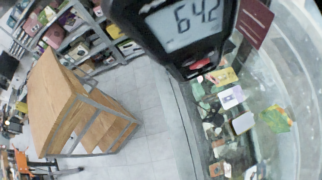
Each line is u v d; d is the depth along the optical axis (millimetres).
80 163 1431
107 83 1725
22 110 1245
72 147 677
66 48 1350
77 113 600
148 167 1169
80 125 1040
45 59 795
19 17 497
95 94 1098
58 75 575
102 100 1045
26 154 2090
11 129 2072
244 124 259
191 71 83
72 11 845
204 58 67
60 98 493
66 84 510
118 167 1262
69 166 1472
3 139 2819
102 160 1351
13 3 379
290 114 181
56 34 1071
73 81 629
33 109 598
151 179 1112
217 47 57
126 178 1189
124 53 1569
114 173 1249
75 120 613
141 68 1620
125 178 1192
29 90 751
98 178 1279
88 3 1059
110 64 1674
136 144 1298
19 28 728
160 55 53
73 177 1387
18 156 793
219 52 63
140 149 1265
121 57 1563
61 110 466
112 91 1644
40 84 659
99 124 973
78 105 579
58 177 1471
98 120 990
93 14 1119
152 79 1509
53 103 506
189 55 59
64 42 1114
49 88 574
